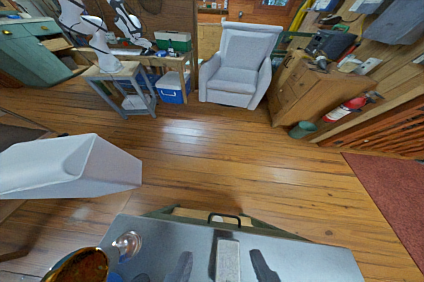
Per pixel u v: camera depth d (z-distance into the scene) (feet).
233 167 3.804
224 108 5.940
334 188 3.508
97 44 2.950
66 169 1.535
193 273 0.786
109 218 2.778
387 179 3.766
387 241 2.742
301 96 3.582
